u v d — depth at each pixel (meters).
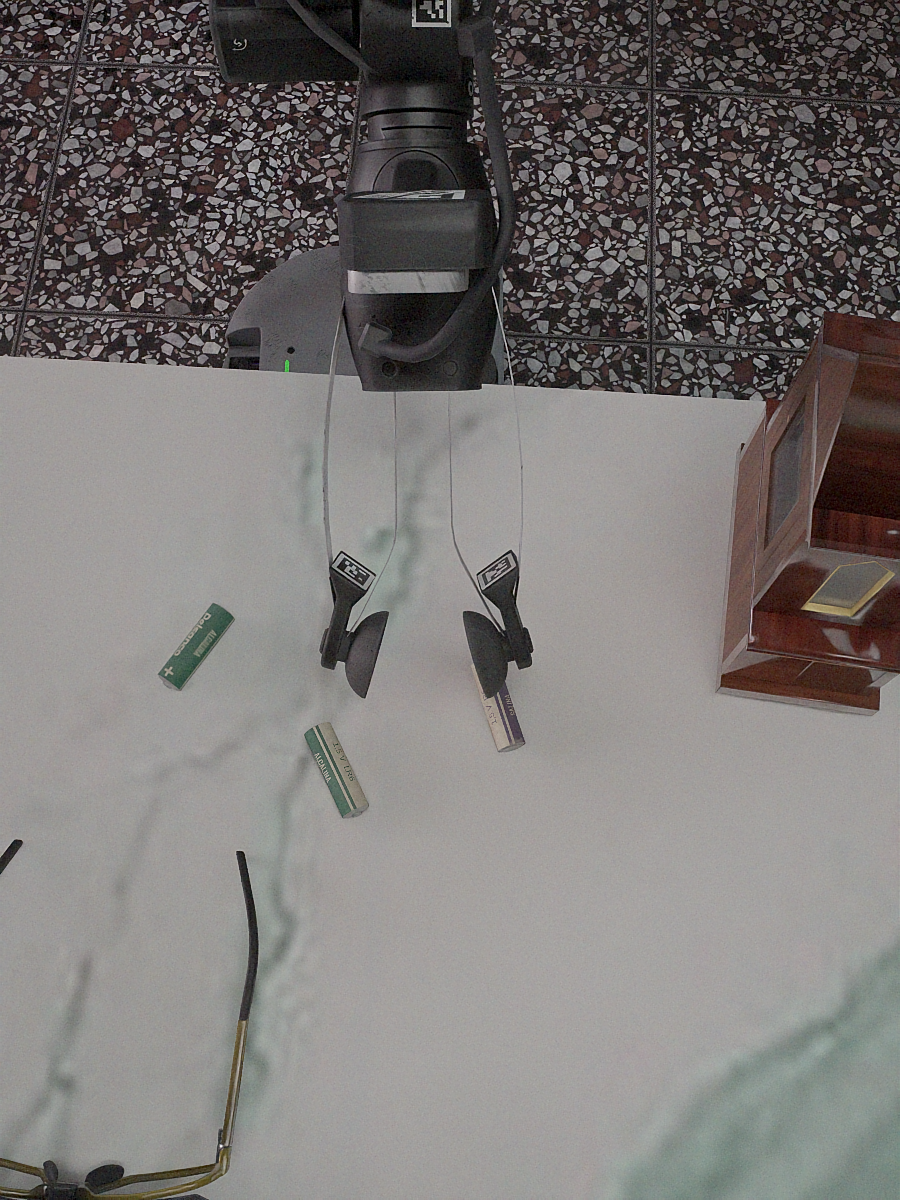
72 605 0.639
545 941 0.583
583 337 1.490
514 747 0.605
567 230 1.541
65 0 1.667
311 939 0.583
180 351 1.484
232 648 0.631
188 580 0.643
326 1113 0.558
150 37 1.645
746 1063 0.565
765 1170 0.550
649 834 0.600
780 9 1.661
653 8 1.661
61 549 0.649
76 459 0.666
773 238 1.538
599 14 1.657
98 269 1.523
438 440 0.670
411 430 0.672
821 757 0.612
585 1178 0.549
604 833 0.600
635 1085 0.562
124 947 0.582
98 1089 0.561
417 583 0.643
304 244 1.534
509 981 0.577
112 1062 0.565
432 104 0.451
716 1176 0.549
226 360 1.354
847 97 1.612
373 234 0.399
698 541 0.651
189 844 0.598
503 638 0.517
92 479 0.663
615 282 1.516
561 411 0.676
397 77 0.444
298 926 0.585
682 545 0.650
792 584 0.516
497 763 0.611
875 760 0.612
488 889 0.591
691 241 1.536
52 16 1.658
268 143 1.586
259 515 0.655
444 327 0.442
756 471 0.593
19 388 0.681
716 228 1.542
